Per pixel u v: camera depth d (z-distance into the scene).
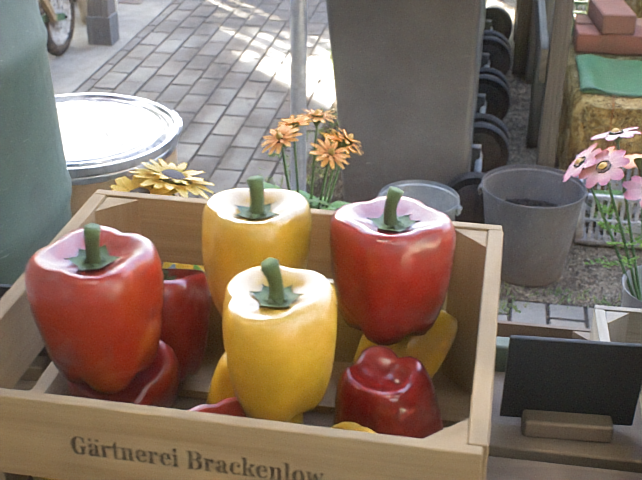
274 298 0.673
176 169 1.379
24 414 0.639
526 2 4.386
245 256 0.743
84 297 0.669
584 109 3.301
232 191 0.790
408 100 3.064
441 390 0.887
